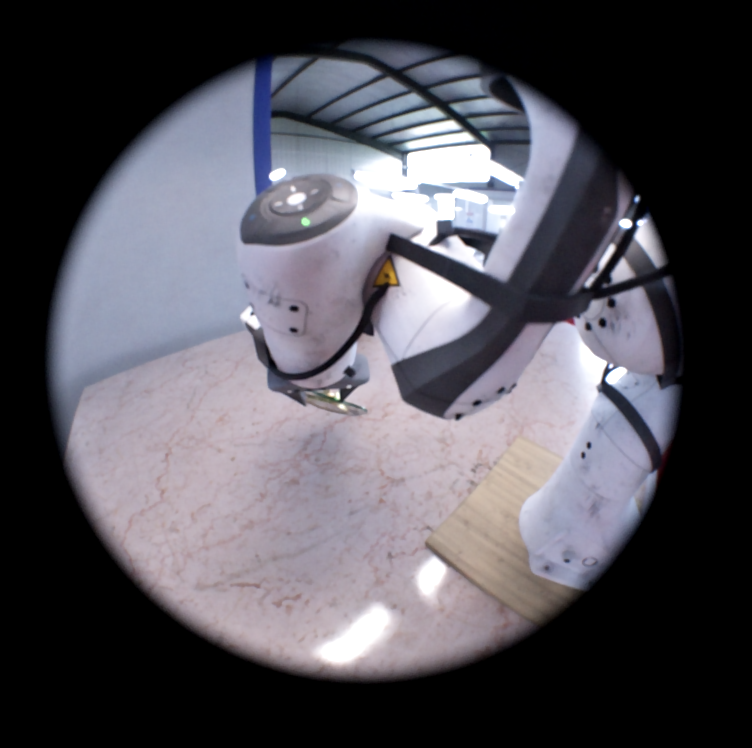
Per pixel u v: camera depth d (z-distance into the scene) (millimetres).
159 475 410
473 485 409
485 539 312
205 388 675
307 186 137
